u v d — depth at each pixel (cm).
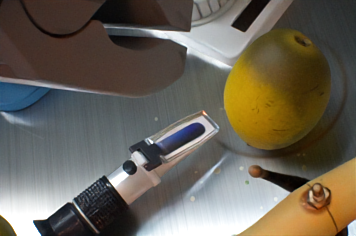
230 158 52.2
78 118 57.2
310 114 46.5
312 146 51.0
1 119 59.1
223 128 53.5
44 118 58.0
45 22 23.4
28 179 55.6
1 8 21.7
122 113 56.4
